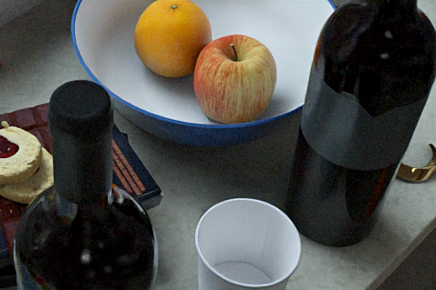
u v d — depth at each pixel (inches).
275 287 23.29
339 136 23.52
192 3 31.90
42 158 26.36
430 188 28.49
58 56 34.45
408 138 23.61
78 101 15.73
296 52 32.08
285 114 27.05
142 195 26.07
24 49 34.89
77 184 16.54
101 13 32.89
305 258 26.88
